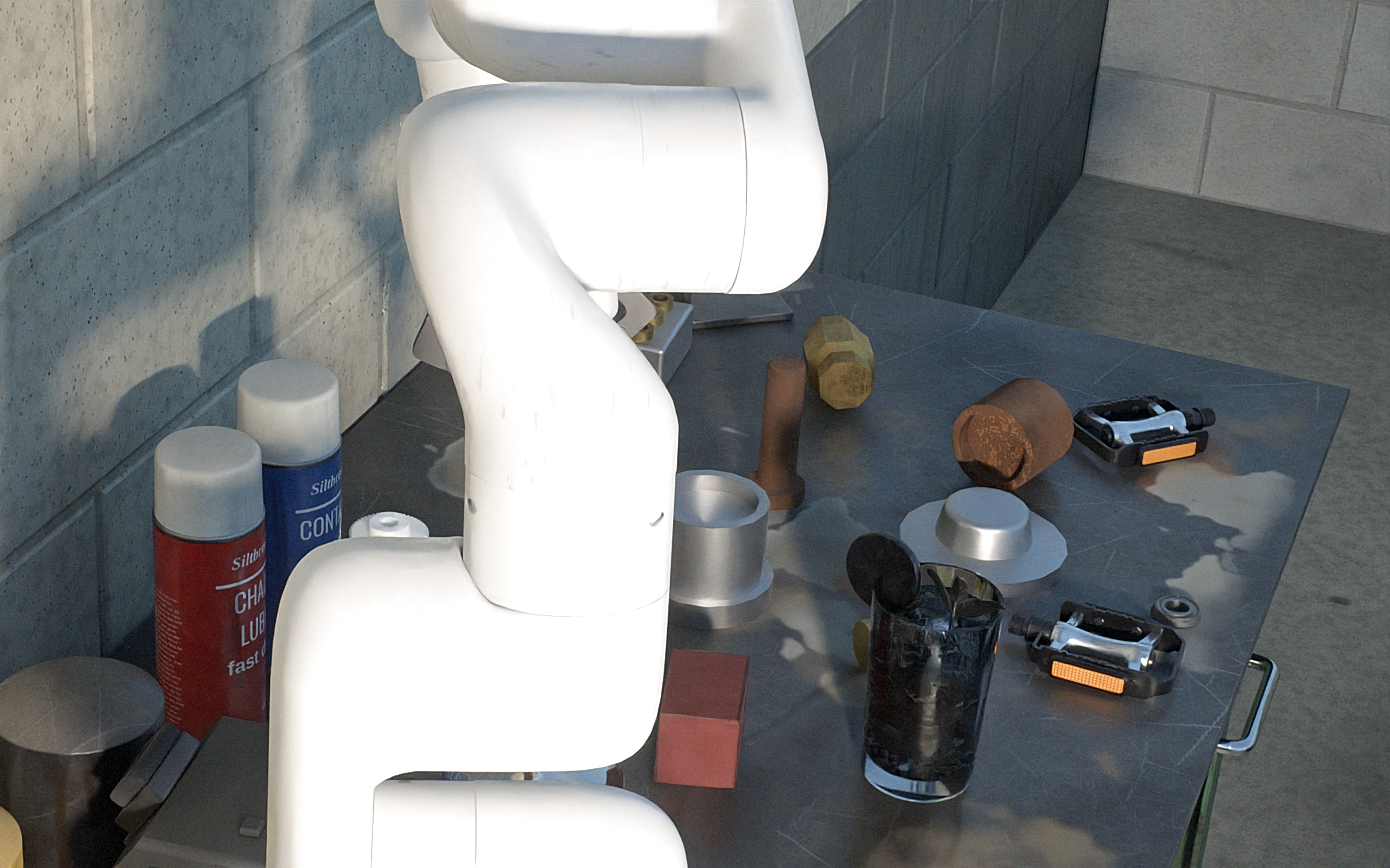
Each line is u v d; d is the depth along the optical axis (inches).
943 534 76.93
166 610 65.35
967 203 158.42
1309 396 87.74
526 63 46.06
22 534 65.60
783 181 43.20
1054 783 68.34
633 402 42.01
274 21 71.76
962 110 151.74
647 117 43.19
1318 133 184.65
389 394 83.98
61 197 63.78
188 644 65.46
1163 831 66.90
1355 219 186.29
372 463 80.16
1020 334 90.36
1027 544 76.83
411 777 58.57
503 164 42.19
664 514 43.10
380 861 43.94
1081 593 76.32
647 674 43.67
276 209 74.41
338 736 42.73
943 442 83.50
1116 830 66.81
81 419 66.99
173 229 69.16
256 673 66.66
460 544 44.19
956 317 91.18
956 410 85.38
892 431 83.91
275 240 74.78
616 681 43.16
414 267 42.65
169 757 57.19
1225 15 183.49
